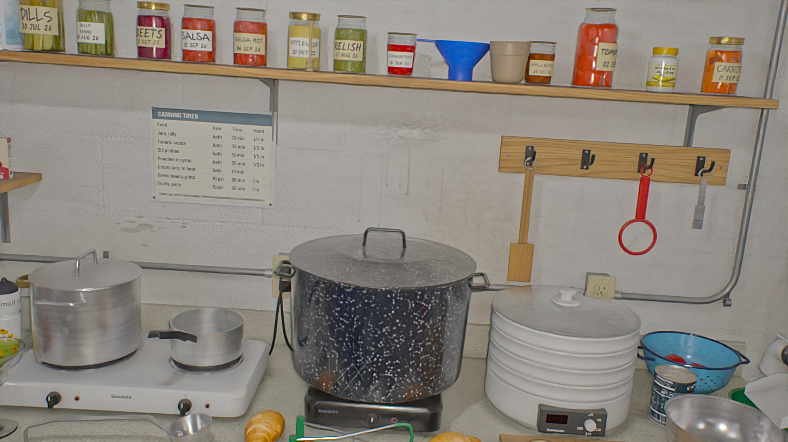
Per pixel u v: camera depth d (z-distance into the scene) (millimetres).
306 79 1535
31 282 1477
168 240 1829
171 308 1846
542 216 1799
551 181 1779
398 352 1374
